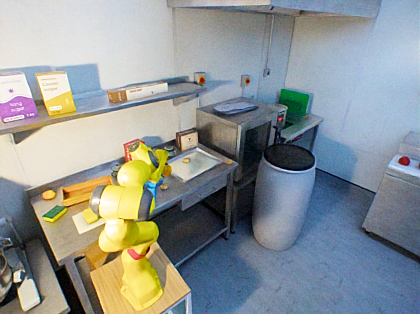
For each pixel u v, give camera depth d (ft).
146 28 5.674
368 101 8.845
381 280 6.814
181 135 6.857
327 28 9.046
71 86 5.005
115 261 4.423
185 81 7.027
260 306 6.086
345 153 10.053
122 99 5.060
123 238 2.734
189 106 7.477
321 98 10.040
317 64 9.720
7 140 4.563
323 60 9.508
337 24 8.771
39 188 5.117
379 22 7.895
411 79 7.775
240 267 7.037
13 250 4.915
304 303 6.186
